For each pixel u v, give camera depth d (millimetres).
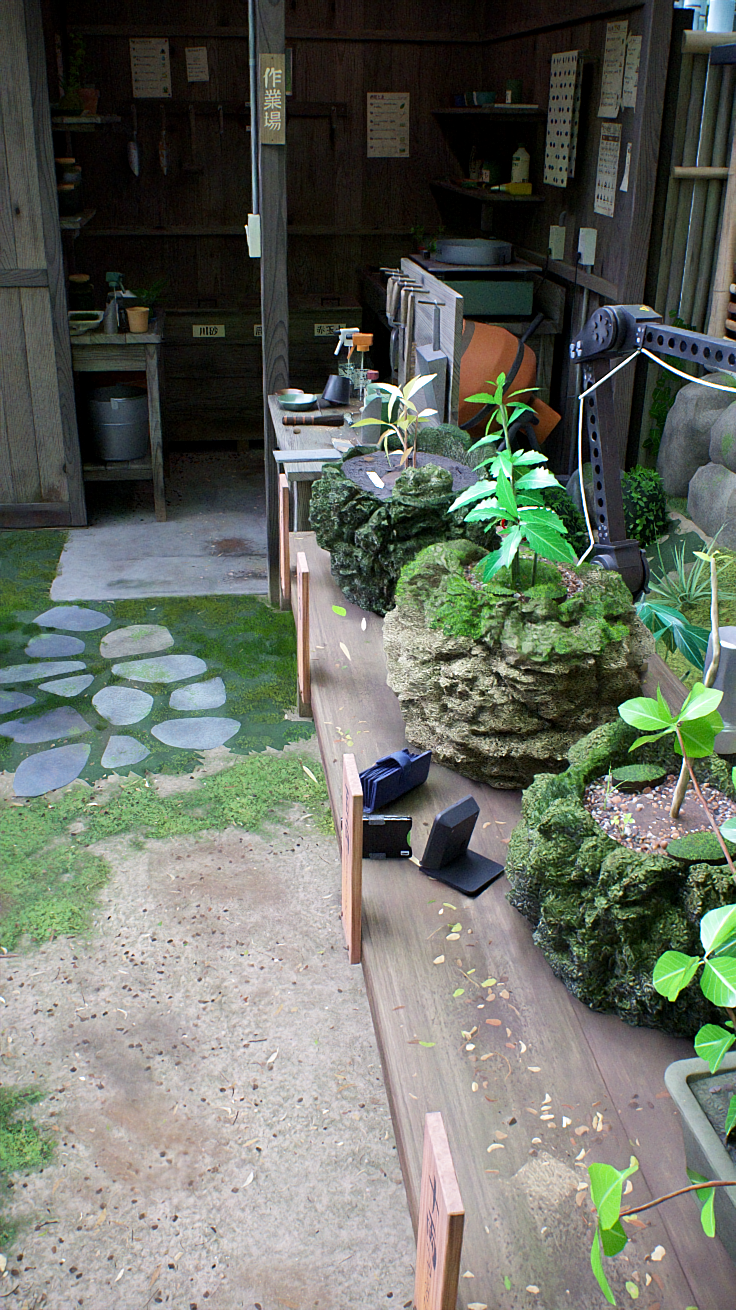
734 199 3467
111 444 4575
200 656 3528
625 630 1572
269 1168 1824
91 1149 1852
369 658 1962
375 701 1820
